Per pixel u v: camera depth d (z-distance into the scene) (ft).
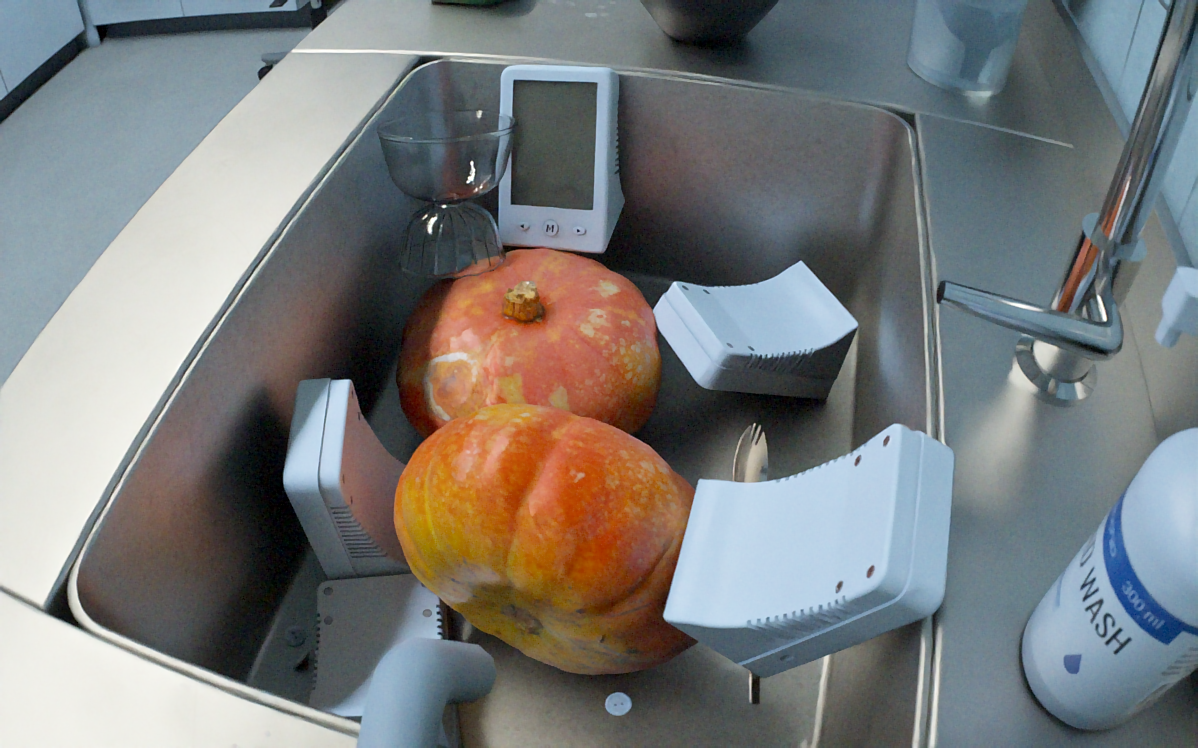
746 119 1.973
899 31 2.155
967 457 1.202
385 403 2.124
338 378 1.904
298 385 1.584
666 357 2.218
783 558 1.210
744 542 1.283
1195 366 1.106
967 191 1.644
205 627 1.453
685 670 1.656
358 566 1.656
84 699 0.936
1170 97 0.878
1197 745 0.849
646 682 1.641
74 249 6.295
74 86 8.467
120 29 9.229
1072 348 1.070
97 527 1.129
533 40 2.068
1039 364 1.269
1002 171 1.701
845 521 1.142
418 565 1.452
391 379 2.174
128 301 1.451
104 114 7.871
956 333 1.372
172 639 1.343
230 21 8.939
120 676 0.965
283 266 1.579
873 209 2.050
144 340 1.381
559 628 1.377
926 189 1.645
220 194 1.663
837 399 2.120
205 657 1.457
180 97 7.937
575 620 1.329
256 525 1.619
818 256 2.222
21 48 7.898
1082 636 0.827
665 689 1.629
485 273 1.940
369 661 1.526
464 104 2.114
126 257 1.539
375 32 2.145
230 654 1.552
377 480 1.693
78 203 6.754
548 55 2.009
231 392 1.468
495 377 1.764
